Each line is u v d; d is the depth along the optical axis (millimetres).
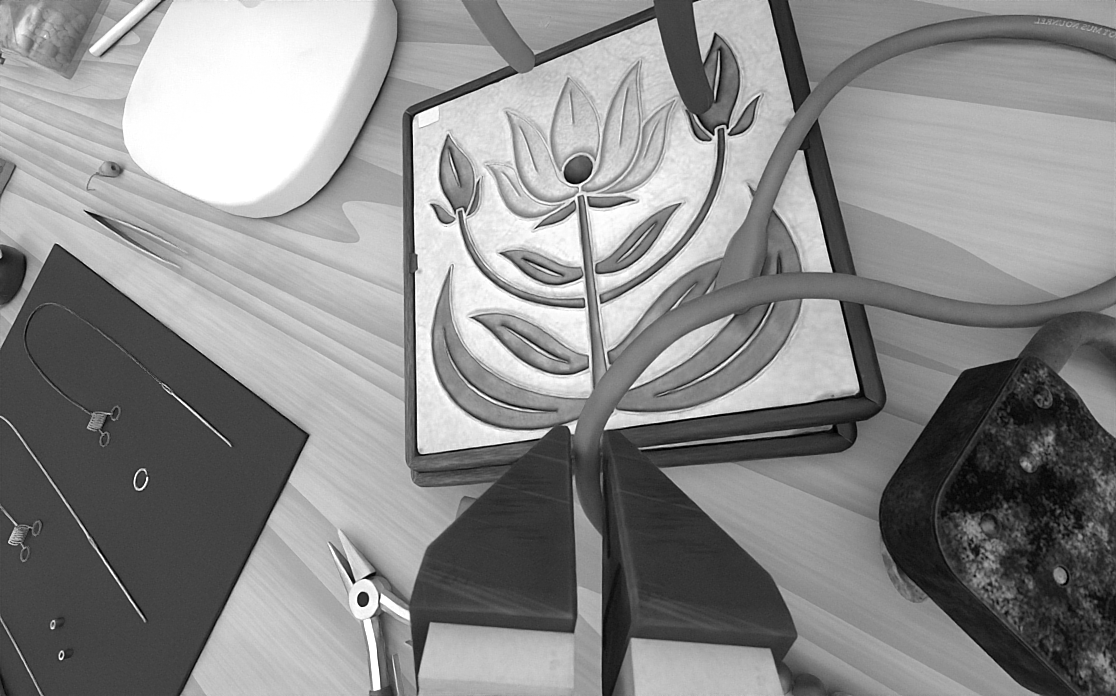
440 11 291
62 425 341
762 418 161
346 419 256
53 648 299
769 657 87
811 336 161
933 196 179
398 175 277
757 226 165
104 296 354
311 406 267
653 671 83
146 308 338
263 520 260
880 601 162
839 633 164
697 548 102
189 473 286
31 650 306
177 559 276
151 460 301
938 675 153
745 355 167
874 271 181
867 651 160
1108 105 166
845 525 169
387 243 270
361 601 220
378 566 232
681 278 181
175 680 259
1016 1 182
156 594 277
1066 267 161
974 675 150
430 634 84
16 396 370
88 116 422
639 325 183
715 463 188
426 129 242
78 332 357
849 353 156
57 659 296
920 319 173
